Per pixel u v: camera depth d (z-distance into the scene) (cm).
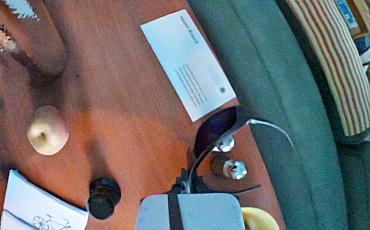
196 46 43.6
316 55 45.6
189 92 42.0
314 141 44.5
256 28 43.9
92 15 38.6
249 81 49.7
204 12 52.7
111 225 35.1
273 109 46.4
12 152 31.3
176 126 40.7
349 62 40.4
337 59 41.2
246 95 53.1
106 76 38.3
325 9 40.2
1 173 29.8
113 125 37.7
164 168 39.2
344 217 46.7
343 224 46.3
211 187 41.2
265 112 49.0
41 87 34.5
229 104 44.2
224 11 46.1
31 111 33.4
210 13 50.7
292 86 44.1
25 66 23.8
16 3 14.2
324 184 44.4
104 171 36.2
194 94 42.2
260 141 55.5
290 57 44.9
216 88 43.6
